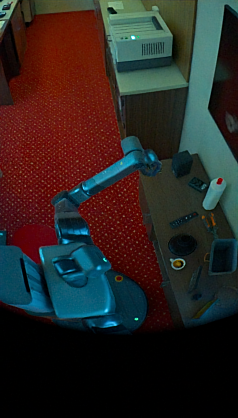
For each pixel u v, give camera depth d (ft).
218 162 4.683
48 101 9.893
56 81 10.976
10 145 7.859
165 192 4.805
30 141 8.102
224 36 3.843
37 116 9.159
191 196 4.667
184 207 4.445
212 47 4.876
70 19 15.981
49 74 11.381
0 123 8.696
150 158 3.934
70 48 13.219
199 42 5.459
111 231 5.442
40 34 14.436
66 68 11.784
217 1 4.544
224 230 3.847
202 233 3.862
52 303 1.478
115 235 5.336
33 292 1.410
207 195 4.212
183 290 2.793
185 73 6.197
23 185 6.546
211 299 2.527
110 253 4.850
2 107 9.436
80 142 8.201
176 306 2.709
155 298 3.647
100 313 1.422
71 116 9.243
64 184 6.731
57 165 7.330
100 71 11.610
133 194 6.499
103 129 8.731
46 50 13.049
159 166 4.095
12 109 9.386
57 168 7.229
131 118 6.330
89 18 16.066
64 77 11.222
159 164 4.064
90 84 10.844
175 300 2.646
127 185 6.775
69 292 1.625
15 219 5.479
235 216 3.829
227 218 4.119
